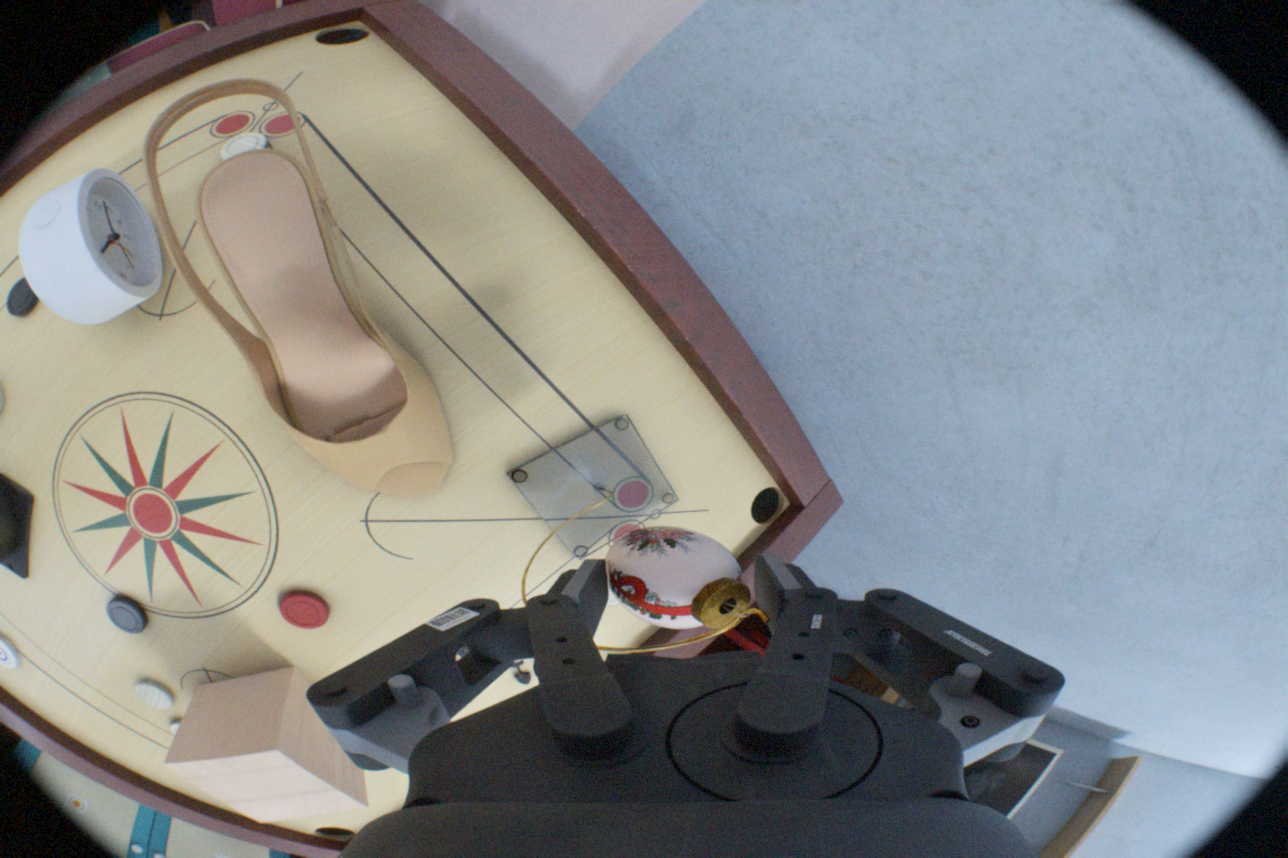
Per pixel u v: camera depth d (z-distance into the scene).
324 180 0.145
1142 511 0.198
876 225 0.214
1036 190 0.120
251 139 0.102
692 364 0.292
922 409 0.325
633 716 0.052
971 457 0.322
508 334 0.227
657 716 0.053
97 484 0.101
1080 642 0.356
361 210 0.164
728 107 0.186
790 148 0.196
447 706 0.069
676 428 0.299
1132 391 0.160
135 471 0.117
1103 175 0.083
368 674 0.057
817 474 0.367
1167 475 0.164
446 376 0.213
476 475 0.230
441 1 0.130
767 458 0.337
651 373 0.282
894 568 0.604
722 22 0.116
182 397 0.132
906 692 0.068
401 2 0.086
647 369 0.279
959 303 0.221
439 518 0.221
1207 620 0.156
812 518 0.373
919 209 0.183
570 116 0.256
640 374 0.277
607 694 0.050
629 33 0.147
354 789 0.123
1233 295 0.065
